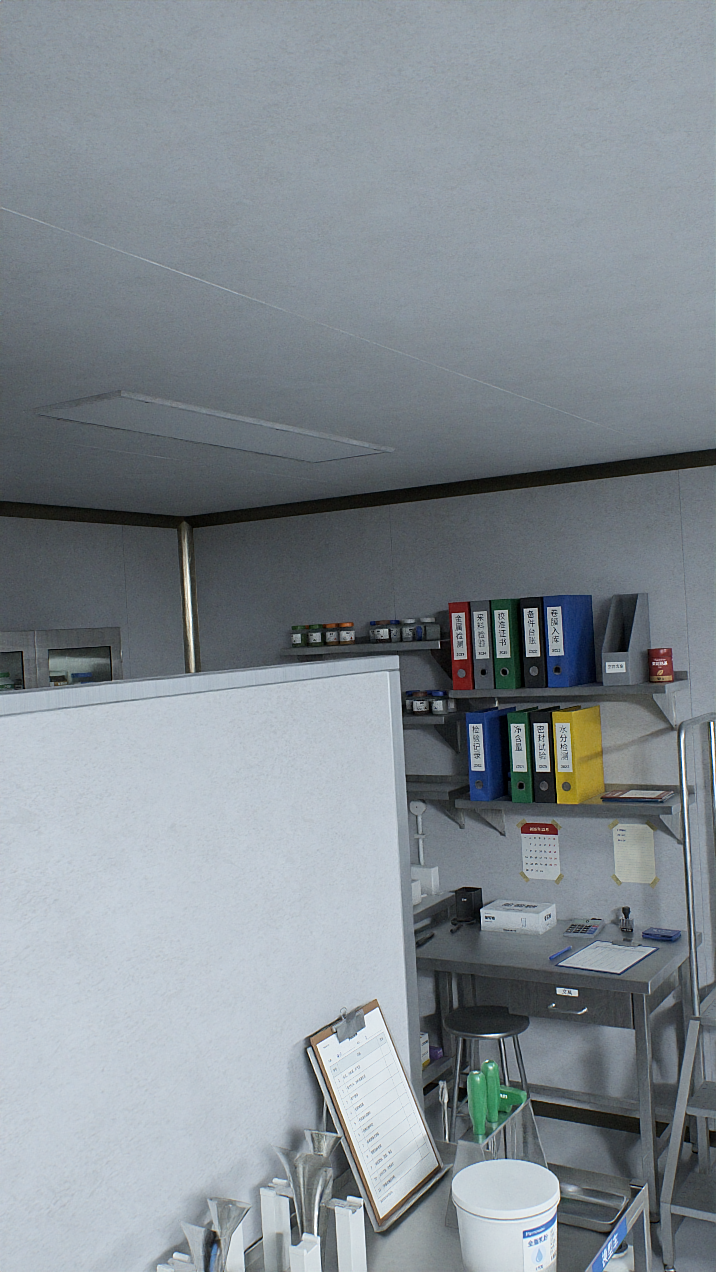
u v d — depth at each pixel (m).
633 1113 4.184
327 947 2.098
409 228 1.584
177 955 1.746
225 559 5.050
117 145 1.268
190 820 1.787
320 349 2.232
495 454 3.757
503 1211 1.683
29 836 1.509
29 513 4.381
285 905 1.992
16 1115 1.469
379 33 1.061
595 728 4.129
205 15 1.014
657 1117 4.139
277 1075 1.949
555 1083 4.336
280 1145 1.947
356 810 2.205
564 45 1.103
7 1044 1.462
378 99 1.193
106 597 4.721
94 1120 1.584
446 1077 4.450
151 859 1.707
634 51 1.122
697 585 4.002
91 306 1.864
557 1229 1.887
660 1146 3.605
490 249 1.693
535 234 1.638
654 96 1.223
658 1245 3.398
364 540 4.684
